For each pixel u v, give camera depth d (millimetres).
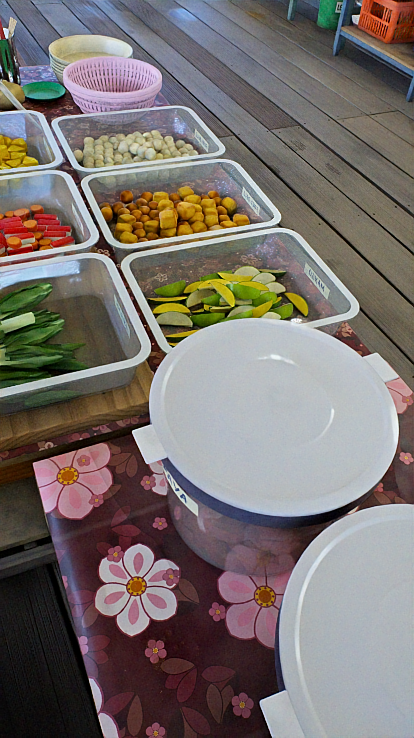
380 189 2376
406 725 439
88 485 790
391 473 843
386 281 1948
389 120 2840
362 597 505
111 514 763
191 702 619
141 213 1233
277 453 603
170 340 1004
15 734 976
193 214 1217
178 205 1211
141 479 803
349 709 444
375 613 494
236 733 602
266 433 618
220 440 609
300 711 438
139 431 607
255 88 2990
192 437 609
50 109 1605
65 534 739
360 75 3226
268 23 3742
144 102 1506
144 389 889
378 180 2410
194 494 586
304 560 522
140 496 784
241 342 714
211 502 576
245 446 606
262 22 3757
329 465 598
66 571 706
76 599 684
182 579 710
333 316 981
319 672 460
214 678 636
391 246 2076
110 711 607
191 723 605
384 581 516
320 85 3081
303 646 473
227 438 612
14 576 1158
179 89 2902
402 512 564
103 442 841
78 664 1058
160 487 796
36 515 1170
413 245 2095
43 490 780
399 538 547
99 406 860
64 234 1120
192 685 630
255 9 3933
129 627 667
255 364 688
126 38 3347
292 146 2566
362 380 685
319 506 562
